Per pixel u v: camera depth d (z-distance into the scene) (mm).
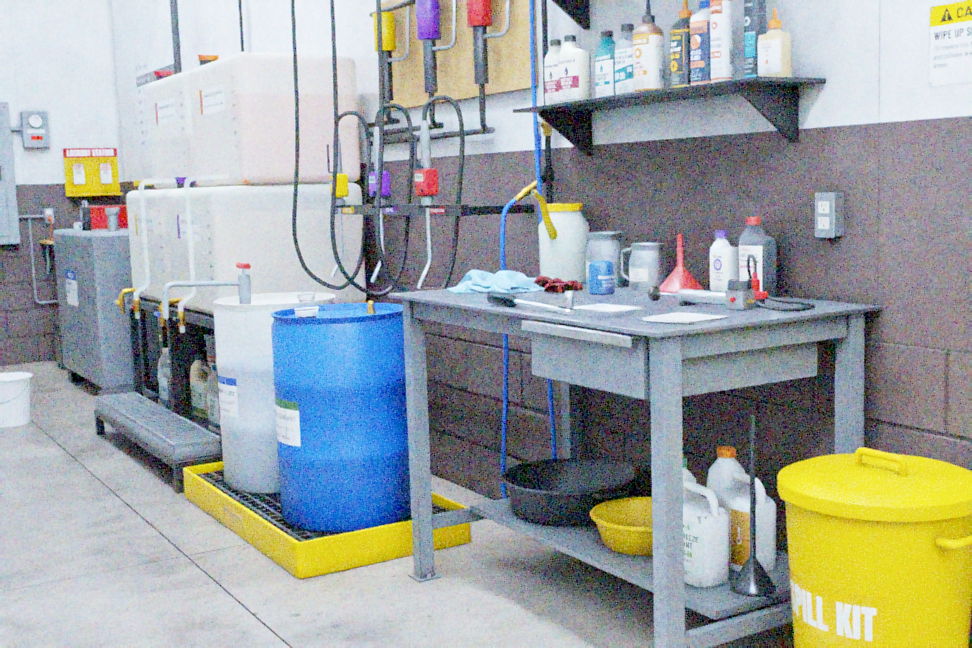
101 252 6738
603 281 3295
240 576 3717
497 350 4381
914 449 2764
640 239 3587
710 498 2867
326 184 5041
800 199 3006
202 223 4892
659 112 3454
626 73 3349
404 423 3946
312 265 5013
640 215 3576
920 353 2724
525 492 3442
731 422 3305
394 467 3905
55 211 8743
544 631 3178
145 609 3449
